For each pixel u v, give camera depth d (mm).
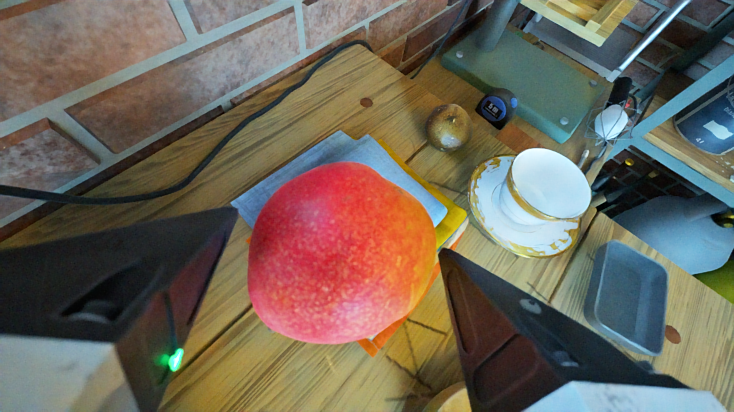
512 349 76
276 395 228
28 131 228
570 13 472
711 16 850
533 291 291
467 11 725
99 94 251
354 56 425
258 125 348
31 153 235
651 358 273
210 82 317
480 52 677
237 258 273
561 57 756
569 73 678
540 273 300
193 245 71
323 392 232
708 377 271
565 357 68
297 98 375
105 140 274
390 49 558
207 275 84
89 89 244
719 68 640
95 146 277
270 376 233
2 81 198
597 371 66
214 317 249
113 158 289
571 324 85
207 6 265
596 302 270
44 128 232
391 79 411
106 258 58
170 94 293
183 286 63
